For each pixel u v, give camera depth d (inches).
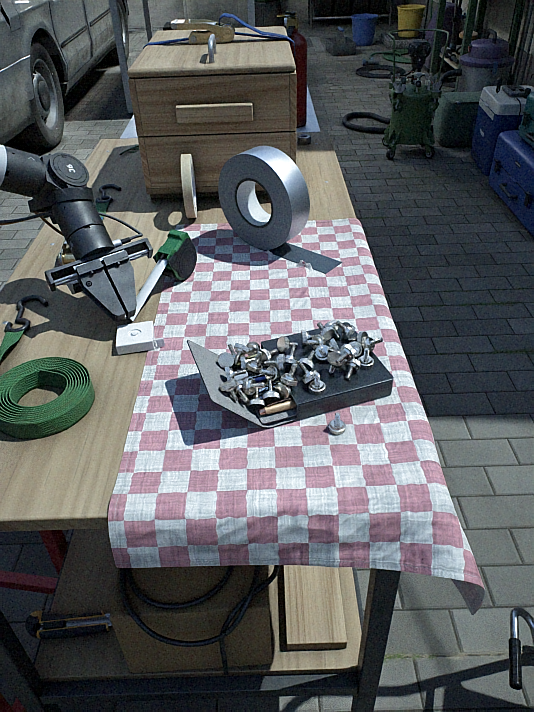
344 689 34.96
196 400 27.65
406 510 22.41
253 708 44.38
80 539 42.95
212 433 25.88
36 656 36.90
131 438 25.76
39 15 138.99
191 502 22.76
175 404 27.44
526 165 103.64
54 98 153.30
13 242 108.56
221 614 31.56
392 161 136.04
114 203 46.64
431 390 72.35
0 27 118.98
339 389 26.35
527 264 96.24
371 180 127.24
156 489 23.40
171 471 24.21
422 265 97.08
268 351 27.90
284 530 22.54
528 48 156.56
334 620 36.68
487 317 84.51
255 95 41.28
